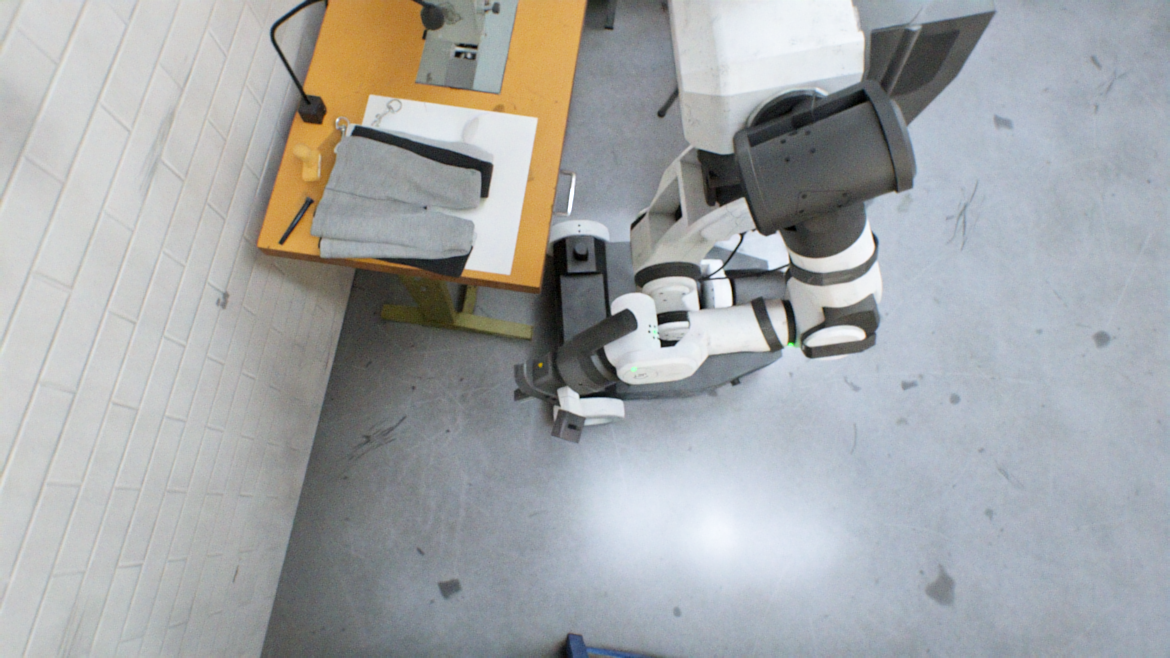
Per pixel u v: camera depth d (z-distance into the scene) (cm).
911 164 58.4
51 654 96.1
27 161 79.9
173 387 116.7
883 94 59.3
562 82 135.1
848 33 63.4
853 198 61.5
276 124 140.2
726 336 88.4
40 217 83.0
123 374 103.0
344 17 138.4
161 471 116.8
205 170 116.9
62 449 92.4
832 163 59.7
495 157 129.8
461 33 124.5
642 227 134.6
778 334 87.2
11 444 83.6
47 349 87.2
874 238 75.7
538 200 127.5
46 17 79.7
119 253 98.2
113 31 90.7
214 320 127.0
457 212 126.3
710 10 67.7
